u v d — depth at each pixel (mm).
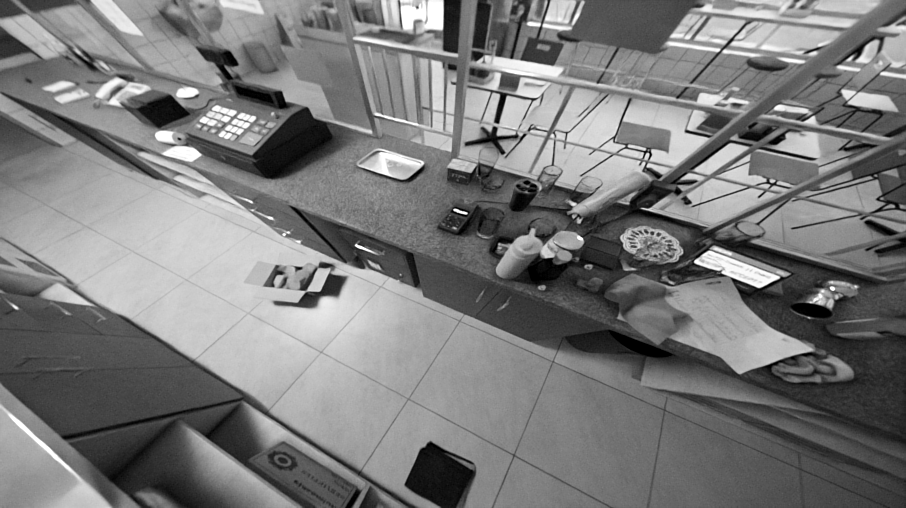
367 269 1886
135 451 914
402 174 1130
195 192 2088
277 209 1252
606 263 864
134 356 1229
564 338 1610
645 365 1429
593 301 801
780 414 1071
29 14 1671
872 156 582
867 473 1168
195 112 1420
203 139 1077
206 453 937
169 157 1217
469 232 953
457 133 1050
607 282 838
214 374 1492
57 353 997
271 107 1081
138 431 876
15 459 621
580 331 943
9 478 602
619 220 987
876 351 720
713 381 1046
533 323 1116
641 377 1416
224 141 1050
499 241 925
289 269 1742
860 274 834
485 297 1075
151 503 806
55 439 663
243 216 2025
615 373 1499
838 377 639
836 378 641
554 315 908
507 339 1606
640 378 1418
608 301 801
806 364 664
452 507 1156
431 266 1011
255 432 1248
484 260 885
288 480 990
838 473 1252
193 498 870
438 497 1173
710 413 1296
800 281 842
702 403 1291
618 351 1214
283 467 1048
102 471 844
